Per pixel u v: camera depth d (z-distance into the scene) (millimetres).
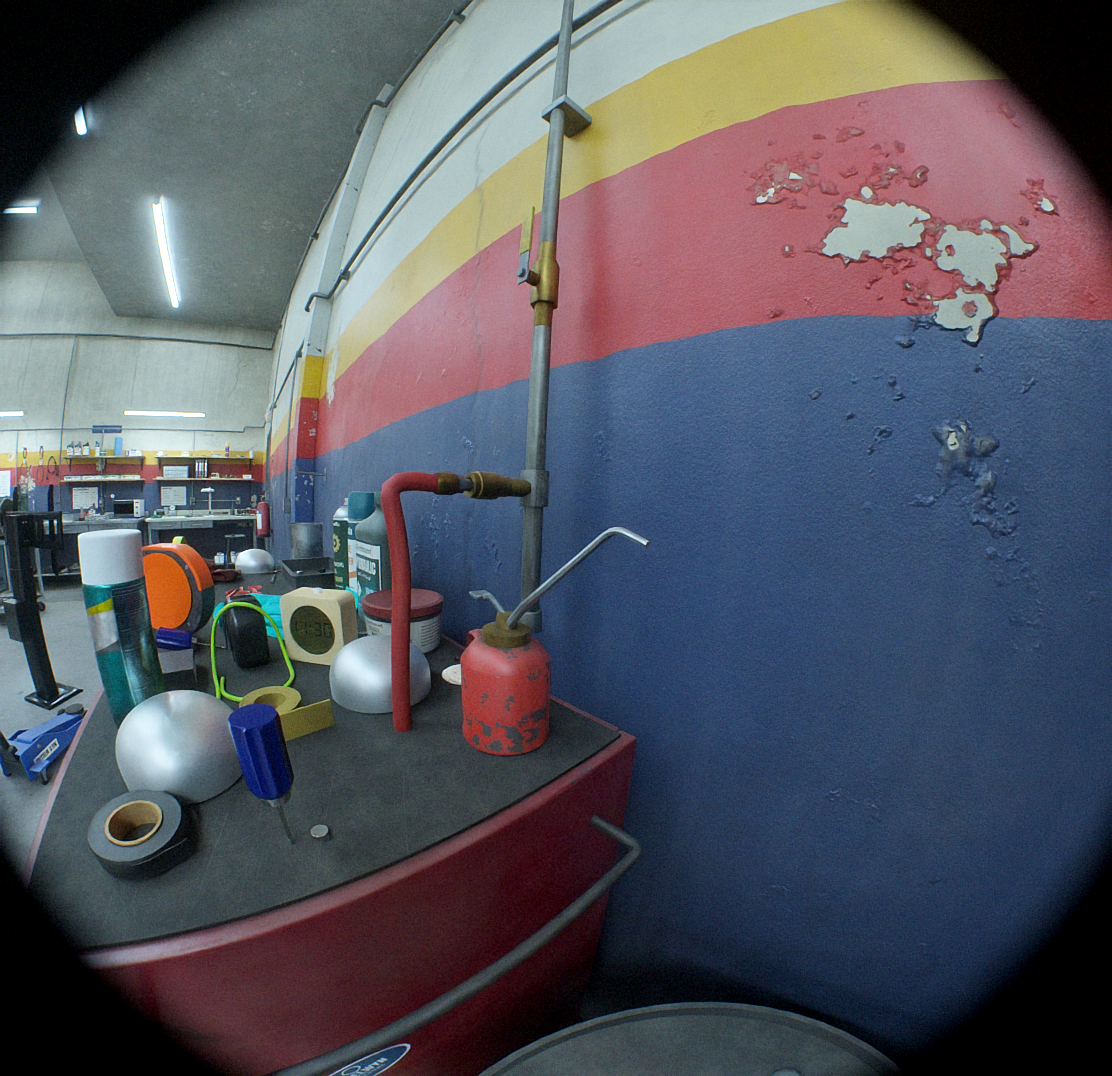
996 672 163
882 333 215
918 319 192
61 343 2266
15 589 834
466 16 767
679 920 343
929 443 201
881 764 220
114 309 2674
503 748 293
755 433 300
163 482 3887
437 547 690
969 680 178
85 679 1286
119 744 142
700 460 339
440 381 672
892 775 212
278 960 99
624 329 387
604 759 301
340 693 332
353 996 125
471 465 600
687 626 354
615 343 397
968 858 145
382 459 888
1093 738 92
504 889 224
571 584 459
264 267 3052
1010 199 105
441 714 351
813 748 264
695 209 309
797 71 186
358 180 1385
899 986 138
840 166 199
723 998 277
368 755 269
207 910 93
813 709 267
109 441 3168
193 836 134
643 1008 204
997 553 168
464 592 630
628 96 336
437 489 331
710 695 336
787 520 286
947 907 142
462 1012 196
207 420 4273
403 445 792
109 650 179
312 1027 97
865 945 184
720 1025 176
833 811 242
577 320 433
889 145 161
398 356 825
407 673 316
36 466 2304
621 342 391
